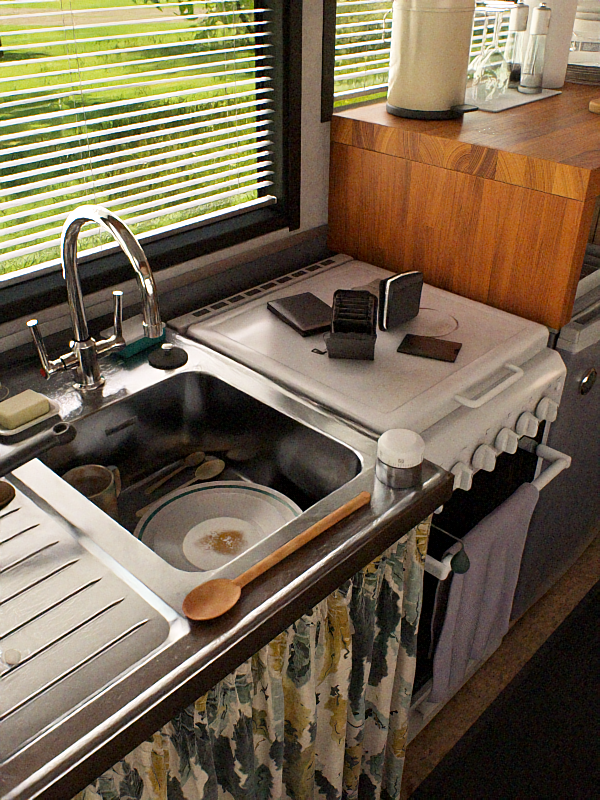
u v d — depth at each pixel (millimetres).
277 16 1460
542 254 1417
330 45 1558
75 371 1217
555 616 2015
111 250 1384
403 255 1645
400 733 1300
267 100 1530
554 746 1689
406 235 1619
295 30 1476
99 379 1239
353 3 1594
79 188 1298
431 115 1588
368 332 1271
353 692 1114
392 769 1359
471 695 1806
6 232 1231
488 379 1319
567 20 1844
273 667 909
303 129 1596
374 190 1633
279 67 1505
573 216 1347
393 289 1366
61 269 1373
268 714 944
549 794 1595
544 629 1977
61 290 1323
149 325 1029
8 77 1153
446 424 1242
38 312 1305
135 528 1148
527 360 1412
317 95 1589
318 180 1688
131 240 997
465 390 1269
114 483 1148
